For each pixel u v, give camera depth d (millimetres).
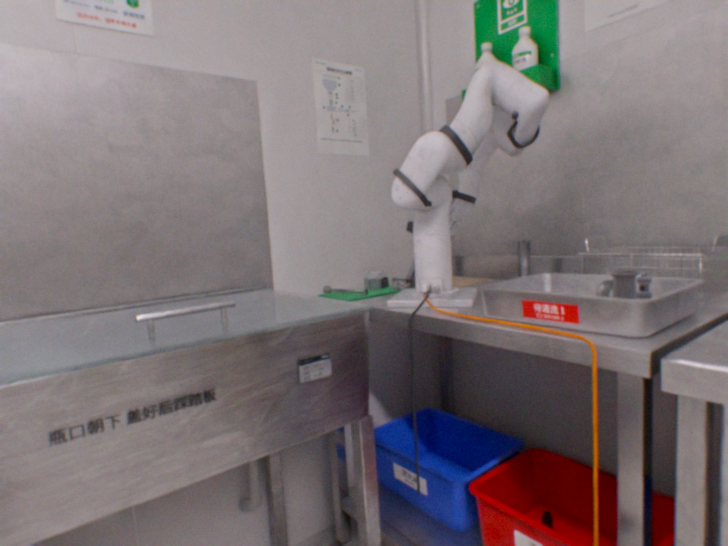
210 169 1274
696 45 1072
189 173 1240
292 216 1439
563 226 1382
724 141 1051
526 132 1073
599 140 1271
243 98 1323
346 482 1464
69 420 622
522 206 1485
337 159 1533
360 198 1598
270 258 1396
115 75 1122
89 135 1094
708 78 1061
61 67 1055
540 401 1516
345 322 894
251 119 1340
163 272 1210
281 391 820
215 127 1277
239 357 765
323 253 1515
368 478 961
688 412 633
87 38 1085
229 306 806
